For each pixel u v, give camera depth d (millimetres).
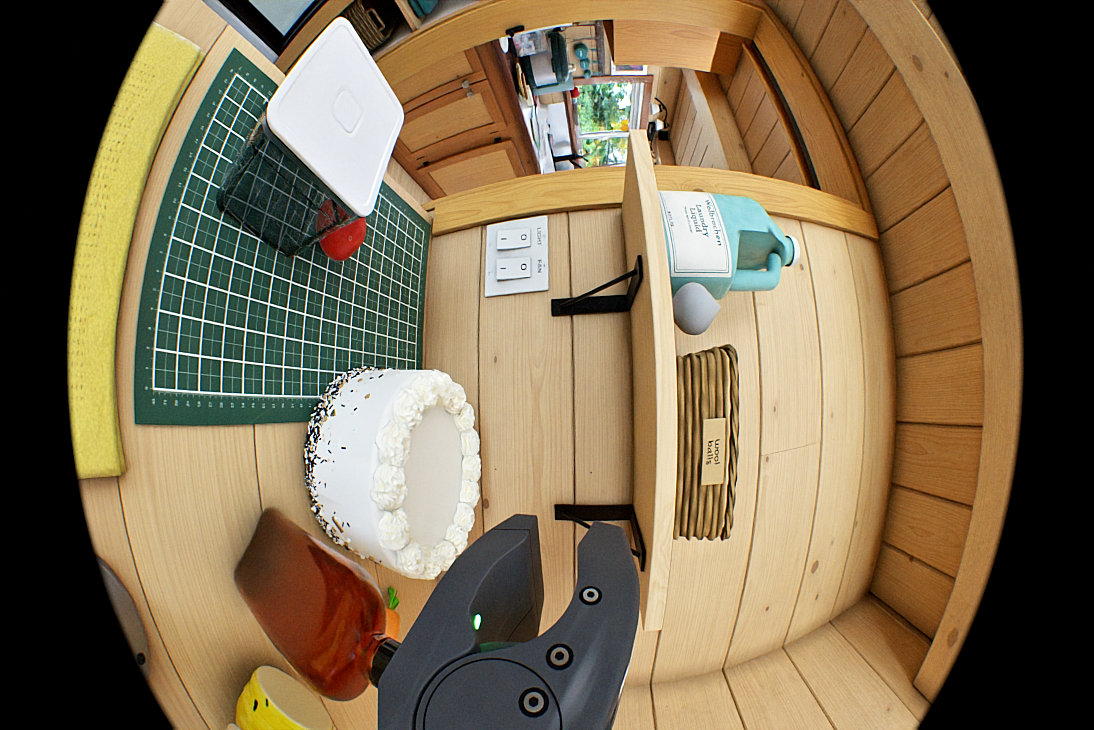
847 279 328
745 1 387
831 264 341
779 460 349
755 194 374
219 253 113
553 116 1879
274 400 185
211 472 101
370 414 224
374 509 195
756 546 344
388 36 635
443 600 77
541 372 444
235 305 138
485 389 460
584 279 441
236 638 69
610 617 70
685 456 264
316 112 110
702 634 345
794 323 359
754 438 364
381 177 190
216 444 112
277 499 173
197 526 73
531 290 451
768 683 231
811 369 345
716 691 278
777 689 206
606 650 59
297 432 214
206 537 79
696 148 1458
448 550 282
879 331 296
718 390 256
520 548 112
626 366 418
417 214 445
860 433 300
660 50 792
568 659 58
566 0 559
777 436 354
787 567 320
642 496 310
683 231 286
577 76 1515
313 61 92
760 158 800
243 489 134
